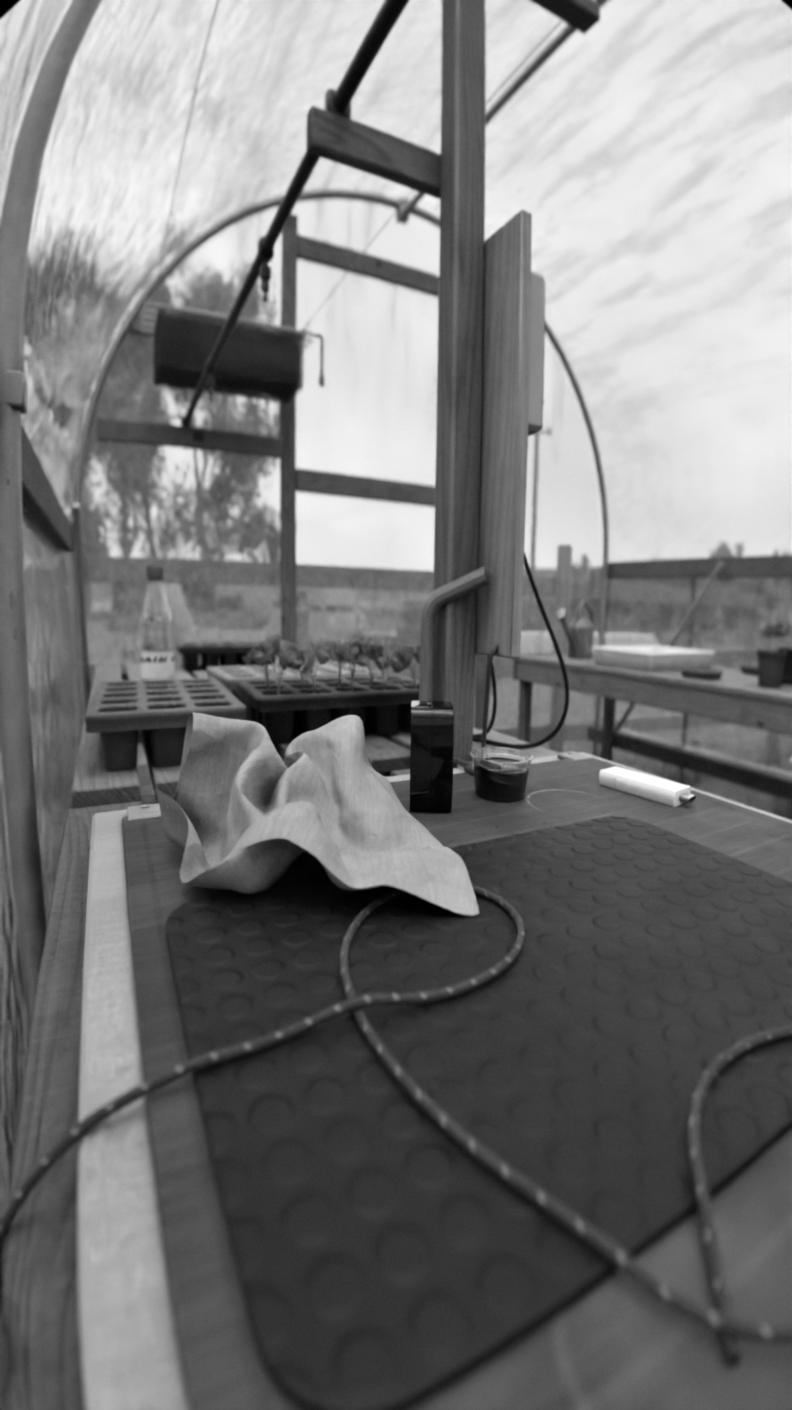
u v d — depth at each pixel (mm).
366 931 314
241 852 329
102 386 1928
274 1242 154
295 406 2272
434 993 257
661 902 350
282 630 2357
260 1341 129
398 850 400
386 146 726
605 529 3064
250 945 298
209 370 1562
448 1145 187
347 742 452
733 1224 161
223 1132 188
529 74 1599
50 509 1208
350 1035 237
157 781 705
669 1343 131
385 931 314
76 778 706
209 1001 254
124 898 361
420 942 305
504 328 738
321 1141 187
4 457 547
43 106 514
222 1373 125
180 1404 121
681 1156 180
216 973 274
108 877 387
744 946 301
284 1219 160
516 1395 123
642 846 435
